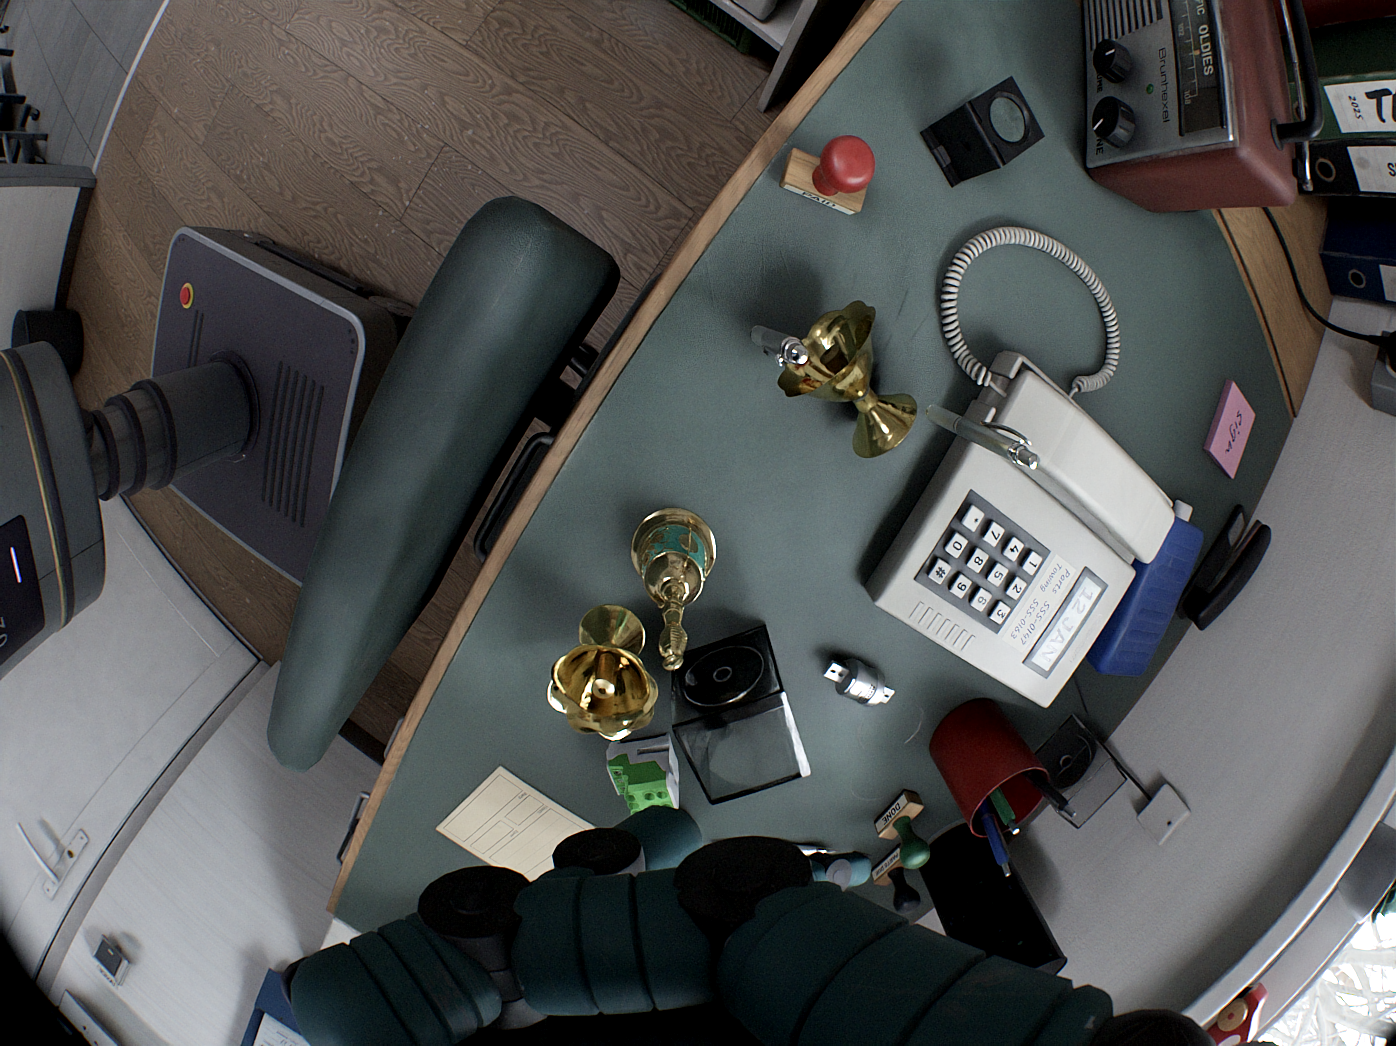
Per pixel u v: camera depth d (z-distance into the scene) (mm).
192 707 806
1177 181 250
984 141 266
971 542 351
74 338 746
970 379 358
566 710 319
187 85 712
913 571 357
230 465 735
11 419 159
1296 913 139
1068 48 302
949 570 355
